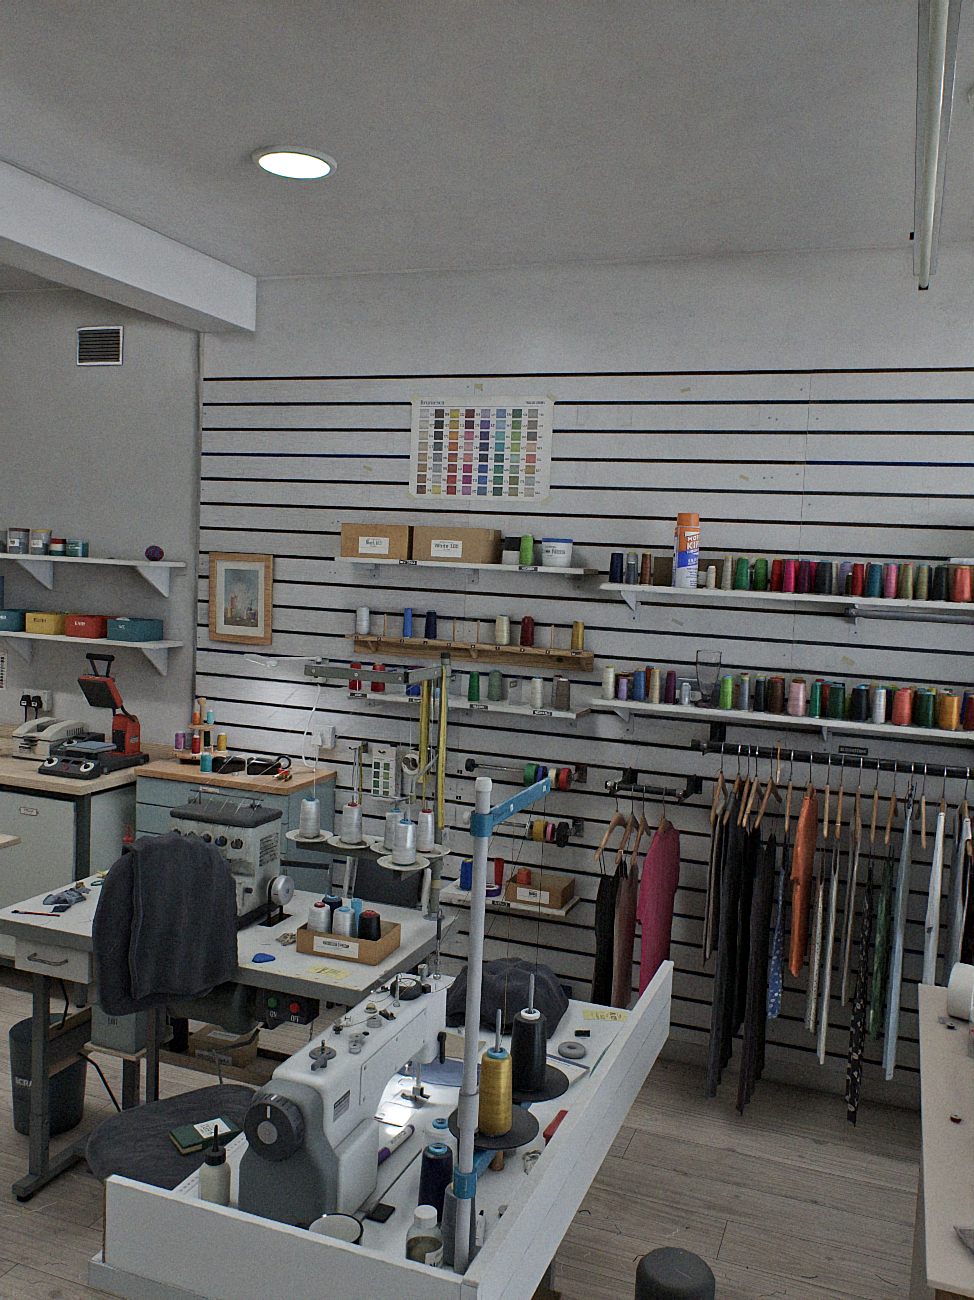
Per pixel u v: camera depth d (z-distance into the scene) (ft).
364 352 13.871
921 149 7.609
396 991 6.268
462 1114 4.529
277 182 10.569
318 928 8.900
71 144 9.805
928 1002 8.062
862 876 12.150
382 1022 6.052
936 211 8.879
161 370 15.008
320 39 7.563
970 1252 5.088
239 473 14.609
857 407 11.878
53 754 14.586
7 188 10.393
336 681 14.289
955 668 11.693
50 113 9.114
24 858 13.795
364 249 12.768
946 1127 6.237
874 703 11.334
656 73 7.841
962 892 10.907
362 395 13.916
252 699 14.748
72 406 15.561
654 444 12.665
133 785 14.505
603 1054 6.614
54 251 11.007
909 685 11.863
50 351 15.637
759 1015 11.921
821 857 11.972
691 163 9.557
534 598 13.280
